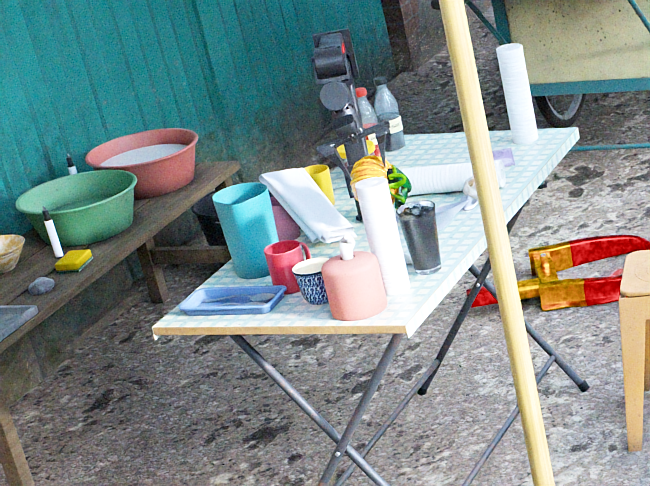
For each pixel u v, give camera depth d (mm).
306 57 7255
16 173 5511
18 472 4679
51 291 4873
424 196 4361
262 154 6925
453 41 2792
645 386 4826
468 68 2813
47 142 5670
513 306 2994
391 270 3794
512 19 6114
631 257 4577
